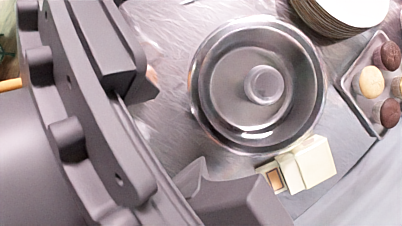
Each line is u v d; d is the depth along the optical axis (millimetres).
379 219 274
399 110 289
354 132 343
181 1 340
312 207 463
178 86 357
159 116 364
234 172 366
